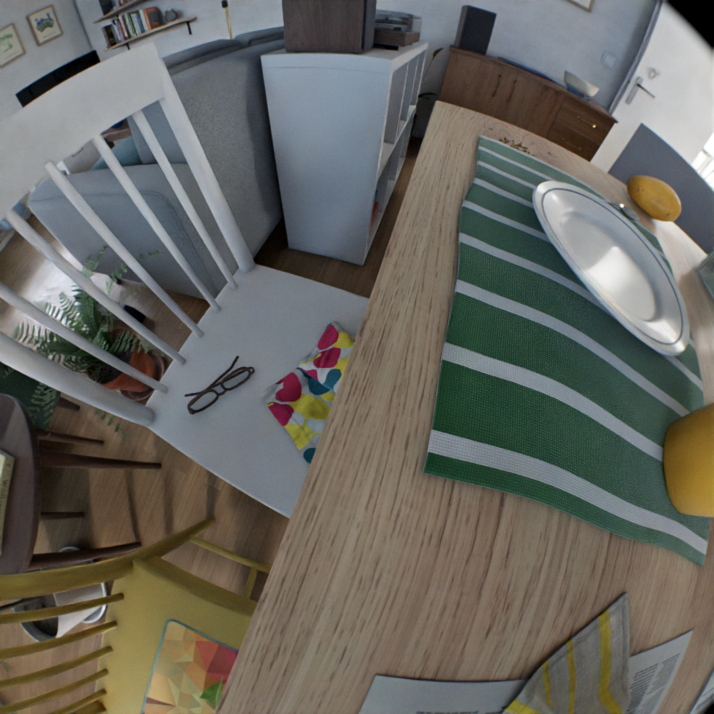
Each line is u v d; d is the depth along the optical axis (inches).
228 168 23.86
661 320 5.23
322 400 16.48
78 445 33.01
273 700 3.02
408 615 3.66
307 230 40.56
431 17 32.03
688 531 3.30
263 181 30.85
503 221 7.07
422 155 8.64
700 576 2.63
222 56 17.71
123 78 6.38
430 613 3.65
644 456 4.31
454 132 9.90
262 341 18.67
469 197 7.39
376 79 17.88
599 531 3.89
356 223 36.24
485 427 4.77
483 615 3.55
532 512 4.20
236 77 17.61
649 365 5.18
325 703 3.01
